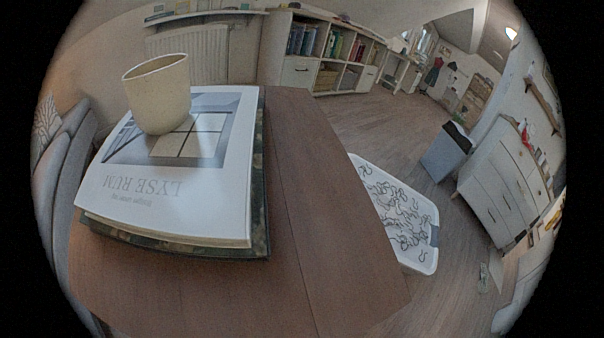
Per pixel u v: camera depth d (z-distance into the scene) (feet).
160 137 0.477
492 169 2.019
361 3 3.664
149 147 0.435
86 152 1.305
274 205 0.606
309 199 0.653
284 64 3.541
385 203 1.689
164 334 0.182
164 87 0.363
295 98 1.230
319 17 2.957
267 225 0.460
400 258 1.233
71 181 0.729
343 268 0.484
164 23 1.910
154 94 0.349
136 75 0.368
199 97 0.697
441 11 3.229
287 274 0.445
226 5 2.512
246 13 2.778
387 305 0.389
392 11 4.046
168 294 0.291
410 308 1.465
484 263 1.842
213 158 0.470
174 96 0.416
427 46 10.004
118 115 2.405
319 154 0.844
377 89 8.014
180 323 0.239
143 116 0.372
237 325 0.298
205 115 0.606
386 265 0.502
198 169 0.431
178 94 0.429
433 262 1.215
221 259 0.424
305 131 0.955
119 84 2.000
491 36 2.777
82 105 1.062
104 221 0.268
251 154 0.514
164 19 1.577
